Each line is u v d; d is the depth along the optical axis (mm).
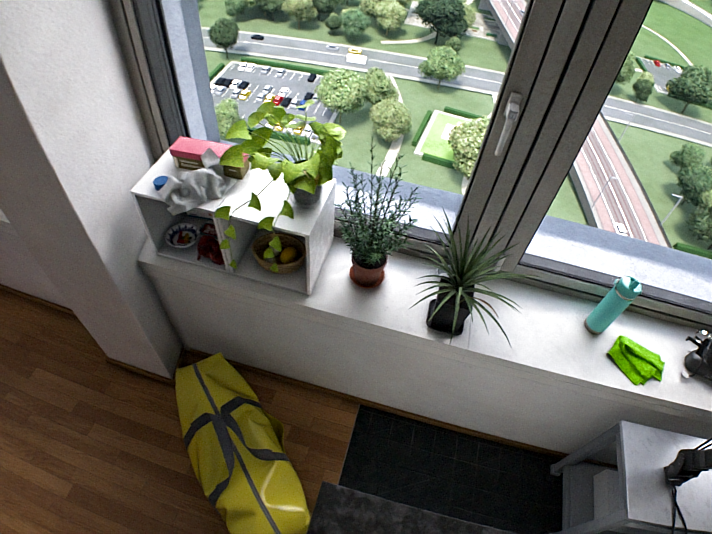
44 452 1660
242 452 1498
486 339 1384
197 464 1509
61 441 1698
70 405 1801
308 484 1695
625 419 1468
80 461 1658
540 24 913
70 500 1558
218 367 1655
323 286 1469
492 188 1309
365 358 1617
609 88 972
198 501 1616
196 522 1567
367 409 1913
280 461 1479
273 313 1545
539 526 1642
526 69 998
